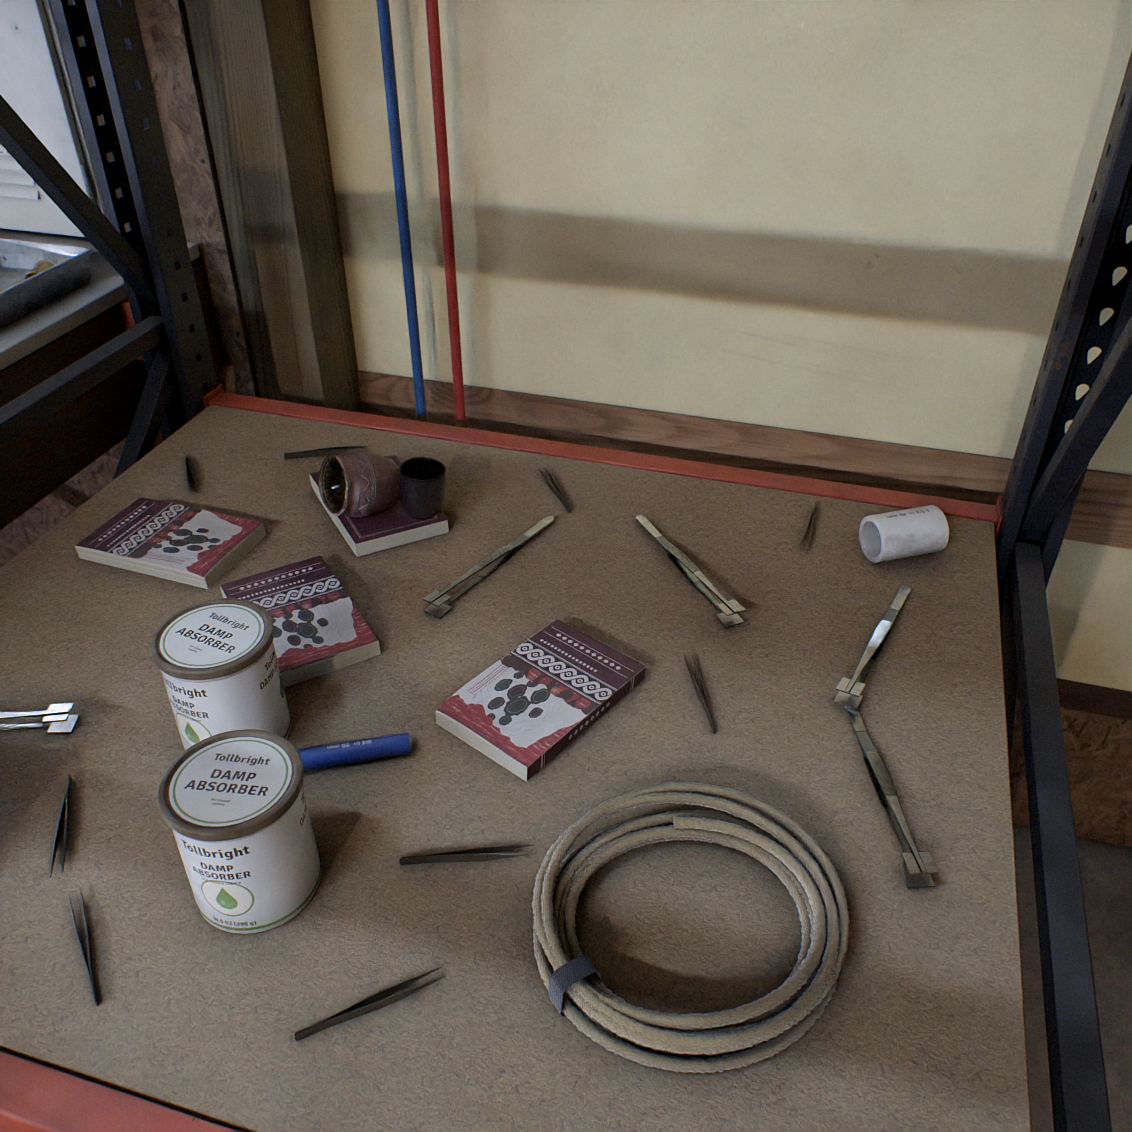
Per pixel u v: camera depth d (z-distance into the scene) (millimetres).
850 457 1832
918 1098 768
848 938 878
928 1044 802
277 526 1398
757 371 1796
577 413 1945
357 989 840
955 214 1560
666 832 943
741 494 1463
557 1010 825
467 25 1612
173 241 1550
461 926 888
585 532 1385
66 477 1583
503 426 2010
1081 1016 840
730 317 1755
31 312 1529
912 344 1691
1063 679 1966
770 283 1702
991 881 926
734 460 1903
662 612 1243
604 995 799
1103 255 1219
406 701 1117
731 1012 783
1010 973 851
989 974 851
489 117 1683
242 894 851
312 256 1803
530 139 1684
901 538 1292
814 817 986
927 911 900
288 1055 795
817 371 1764
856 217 1604
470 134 1708
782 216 1636
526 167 1712
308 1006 828
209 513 1389
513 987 842
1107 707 1970
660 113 1602
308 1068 787
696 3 1502
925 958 863
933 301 1642
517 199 1748
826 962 819
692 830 944
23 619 1234
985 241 1569
